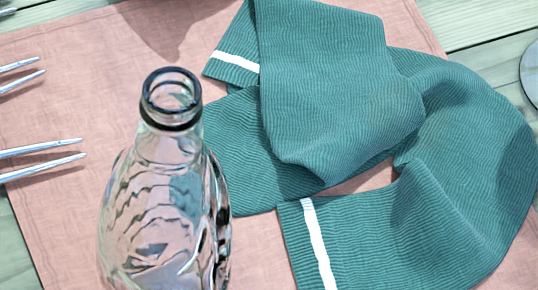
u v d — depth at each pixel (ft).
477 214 2.534
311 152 2.478
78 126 2.569
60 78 2.629
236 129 2.587
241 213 2.485
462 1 2.865
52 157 2.522
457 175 2.576
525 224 2.545
